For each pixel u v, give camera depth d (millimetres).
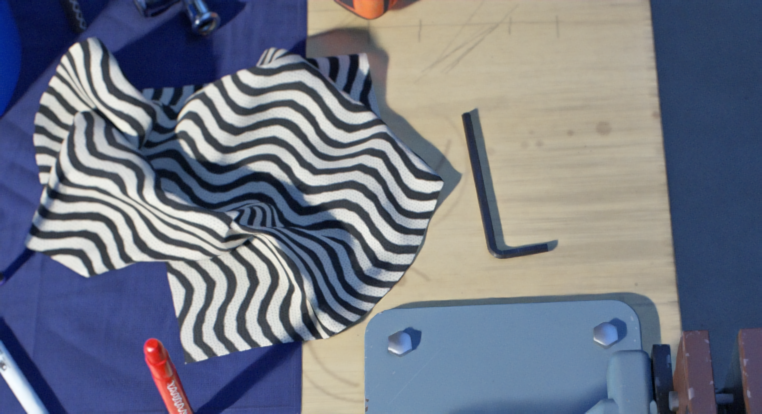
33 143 1155
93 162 1092
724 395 821
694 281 2056
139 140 1118
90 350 1083
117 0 1207
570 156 1137
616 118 1149
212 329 1085
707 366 784
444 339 1065
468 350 1061
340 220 1110
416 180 1120
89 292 1102
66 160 1098
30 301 1100
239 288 1098
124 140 1105
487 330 1067
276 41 1186
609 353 1057
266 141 1136
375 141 1130
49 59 1186
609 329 1057
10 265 1113
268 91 1120
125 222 1108
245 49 1184
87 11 1204
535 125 1149
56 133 1155
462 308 1075
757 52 2203
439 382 1052
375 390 1051
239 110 1116
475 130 1149
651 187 1124
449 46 1181
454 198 1125
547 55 1174
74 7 1170
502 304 1075
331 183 1116
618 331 1064
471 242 1110
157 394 1067
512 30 1185
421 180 1119
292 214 1120
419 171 1120
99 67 1109
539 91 1161
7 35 1147
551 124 1149
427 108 1158
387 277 1098
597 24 1185
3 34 1137
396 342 1058
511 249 1099
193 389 1068
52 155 1146
